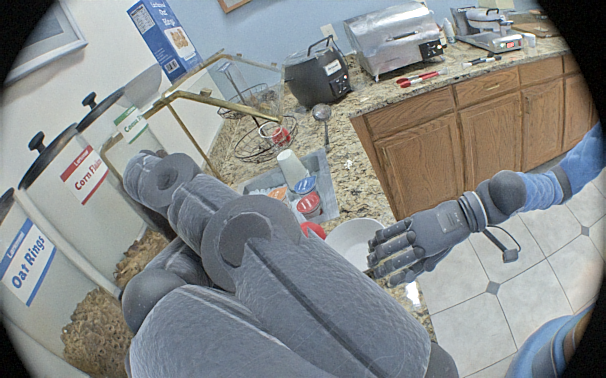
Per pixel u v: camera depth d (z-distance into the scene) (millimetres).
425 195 1504
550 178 401
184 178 74
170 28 666
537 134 1221
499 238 1347
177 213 71
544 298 950
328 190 854
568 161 377
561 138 1225
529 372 658
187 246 78
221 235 60
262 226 59
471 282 1274
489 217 347
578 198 1128
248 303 51
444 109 1174
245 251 57
